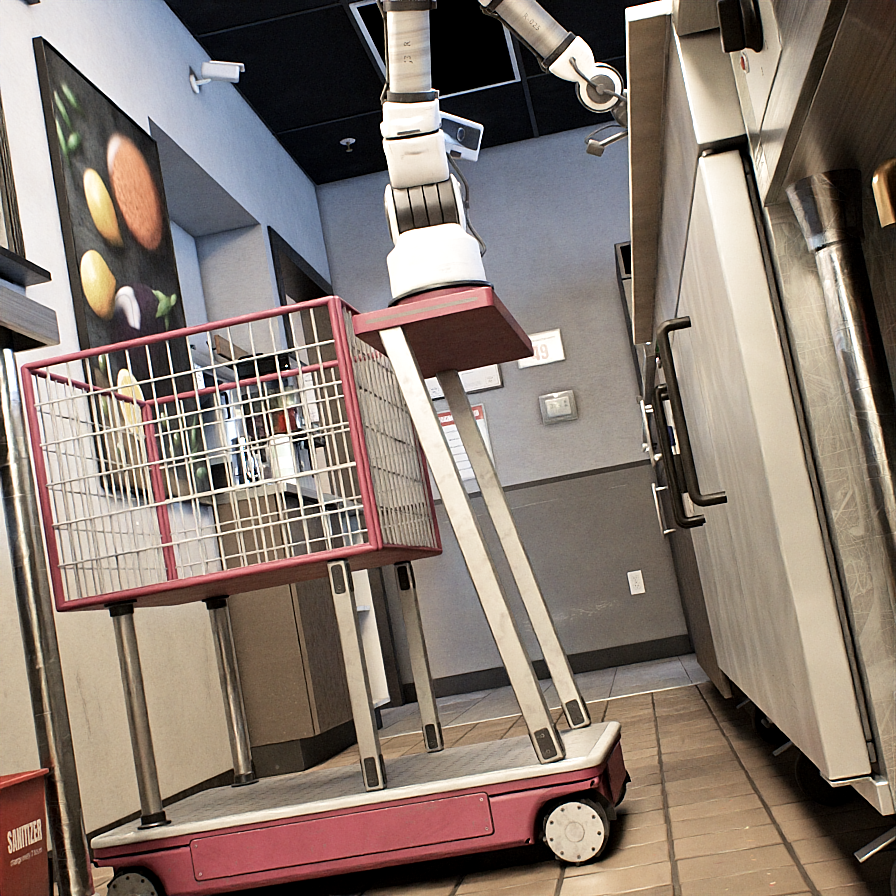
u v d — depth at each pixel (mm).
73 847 1688
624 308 7113
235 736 2632
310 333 7452
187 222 5958
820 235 1255
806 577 1325
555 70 2211
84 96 4057
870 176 1290
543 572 7345
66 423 3501
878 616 1296
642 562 7284
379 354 2431
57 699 1711
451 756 2447
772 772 2643
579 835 2062
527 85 6772
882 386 1238
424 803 2087
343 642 2148
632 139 1743
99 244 3936
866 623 1297
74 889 1680
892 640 1293
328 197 7676
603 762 2127
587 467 7365
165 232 4602
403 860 2090
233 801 2360
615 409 7373
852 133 1145
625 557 7298
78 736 3210
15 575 1727
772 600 1513
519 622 7337
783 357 1348
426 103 2240
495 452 7433
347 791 2191
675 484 2500
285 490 4580
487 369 7471
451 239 2259
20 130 3577
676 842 2114
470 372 7482
